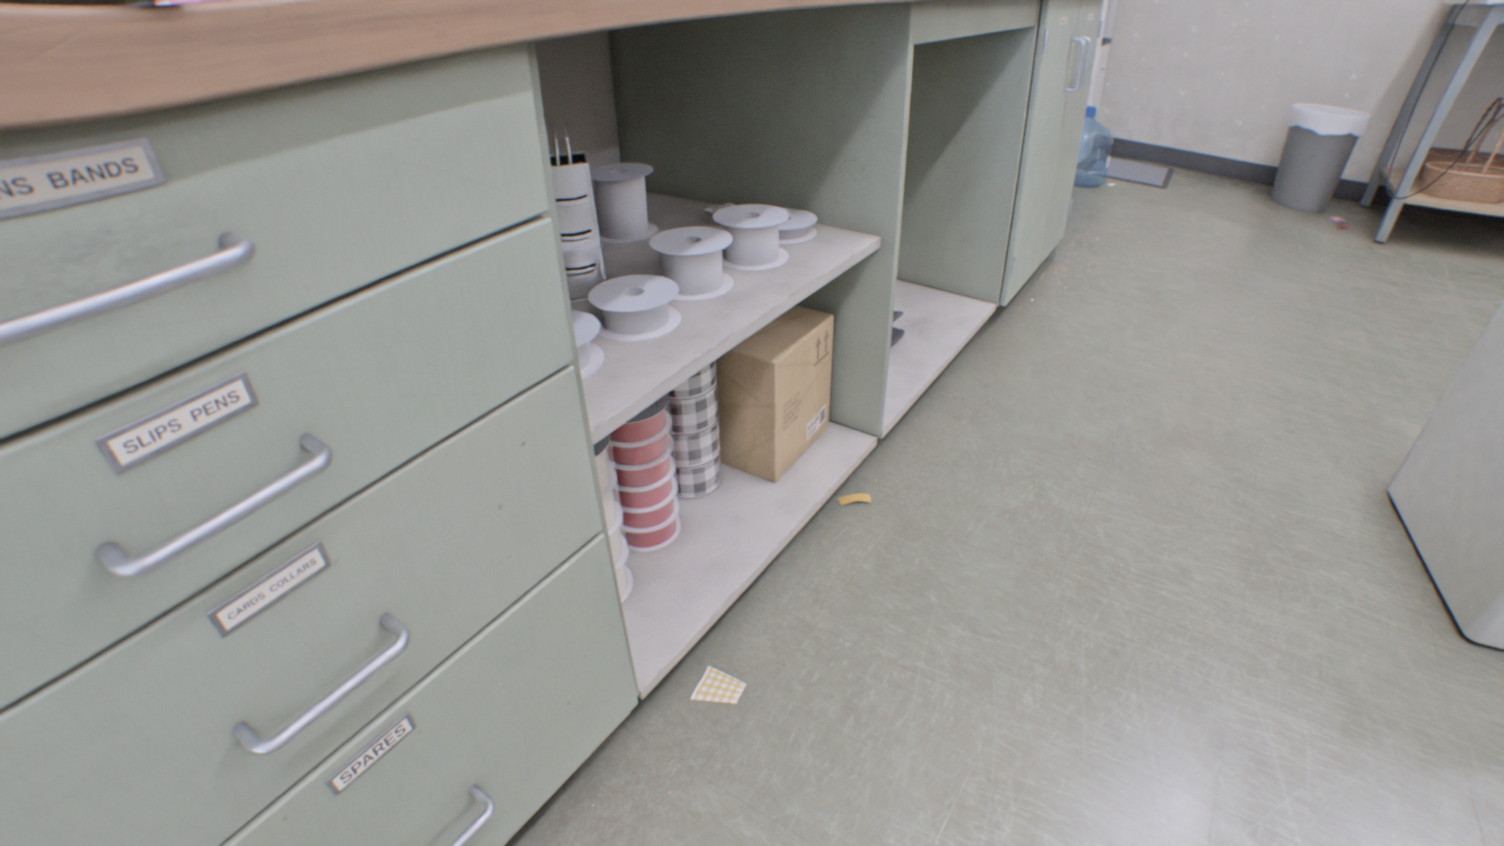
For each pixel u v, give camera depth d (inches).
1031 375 69.57
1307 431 61.20
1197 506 53.00
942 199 71.68
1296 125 115.15
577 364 25.21
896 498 54.64
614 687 32.21
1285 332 78.07
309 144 14.53
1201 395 66.44
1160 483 55.45
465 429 21.02
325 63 13.47
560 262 23.03
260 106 13.42
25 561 12.26
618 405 29.88
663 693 40.58
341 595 18.75
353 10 13.55
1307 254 100.47
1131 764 35.80
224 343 14.33
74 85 10.38
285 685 17.90
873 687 40.75
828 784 35.79
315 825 19.83
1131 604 45.16
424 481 20.17
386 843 22.58
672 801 35.07
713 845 33.14
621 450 40.71
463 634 23.26
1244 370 70.54
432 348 19.02
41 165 10.87
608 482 37.65
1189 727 37.39
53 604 12.81
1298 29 118.82
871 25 39.67
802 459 52.26
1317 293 87.97
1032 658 42.01
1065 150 79.24
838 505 54.08
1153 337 76.49
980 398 66.15
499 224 19.68
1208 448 59.25
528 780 28.63
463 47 15.97
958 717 38.87
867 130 43.16
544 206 20.83
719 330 35.35
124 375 12.84
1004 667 41.56
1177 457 58.26
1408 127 116.63
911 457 58.84
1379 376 69.64
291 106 13.93
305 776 19.33
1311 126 112.08
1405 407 64.52
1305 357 73.03
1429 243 106.53
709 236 38.98
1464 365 46.58
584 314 33.46
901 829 33.62
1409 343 76.13
